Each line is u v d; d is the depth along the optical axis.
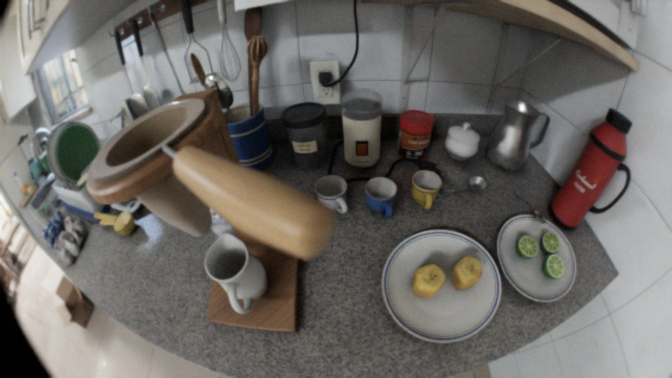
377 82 0.579
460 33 0.503
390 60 0.545
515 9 0.169
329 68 0.504
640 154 0.196
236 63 0.506
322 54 0.523
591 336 0.200
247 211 0.053
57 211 0.208
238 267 0.283
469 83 0.592
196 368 0.525
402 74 0.563
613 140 0.219
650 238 0.141
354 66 0.548
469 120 0.644
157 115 0.150
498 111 0.653
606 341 0.144
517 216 0.372
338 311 0.267
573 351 0.230
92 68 0.365
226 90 0.353
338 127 0.629
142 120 0.140
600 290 0.197
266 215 0.051
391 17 0.477
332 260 0.340
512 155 0.487
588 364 0.153
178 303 0.227
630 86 0.206
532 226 0.356
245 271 0.220
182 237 0.341
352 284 0.305
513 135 0.475
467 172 0.522
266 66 0.524
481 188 0.468
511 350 0.181
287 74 0.544
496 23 0.480
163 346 0.152
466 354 0.196
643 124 0.184
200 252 0.322
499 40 0.510
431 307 0.262
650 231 0.145
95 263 0.204
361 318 0.258
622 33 0.142
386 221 0.409
